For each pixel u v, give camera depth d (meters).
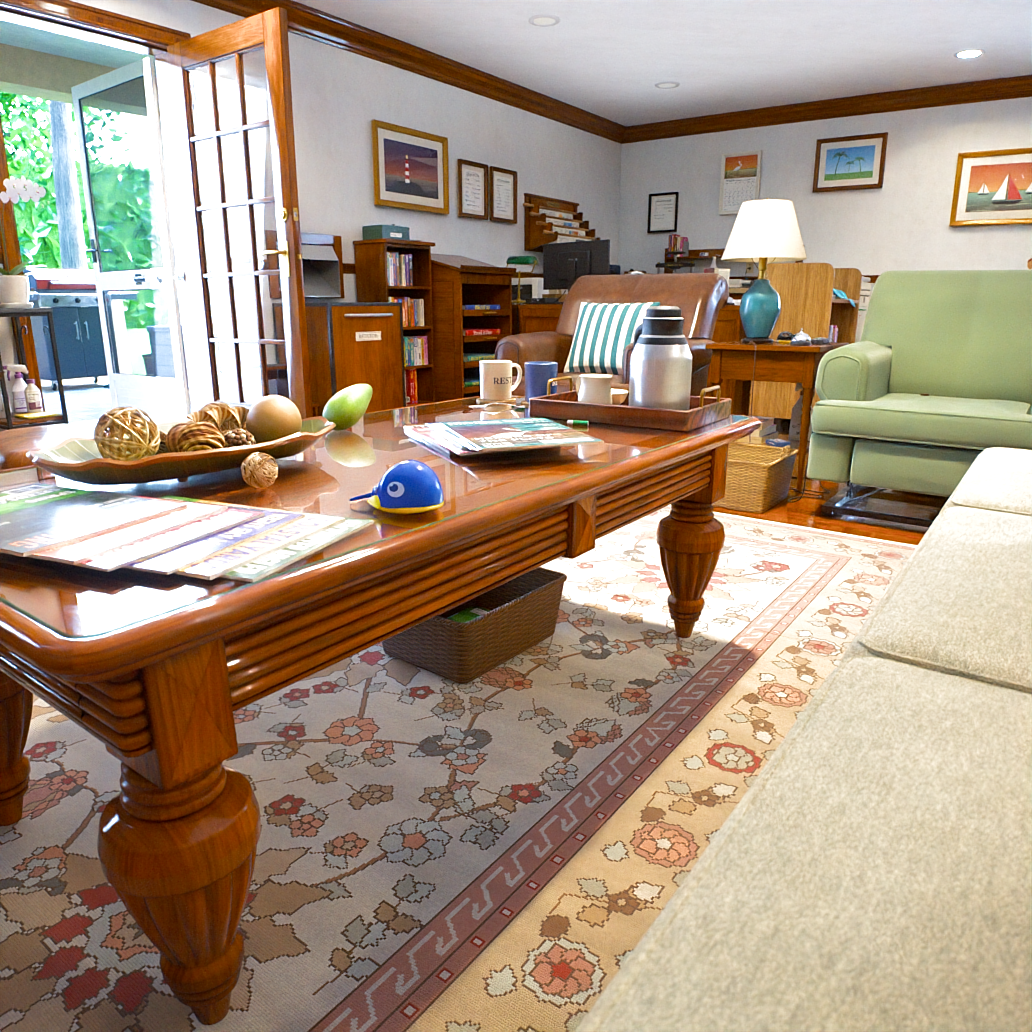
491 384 1.866
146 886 0.677
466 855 1.066
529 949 0.907
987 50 4.804
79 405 5.961
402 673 1.598
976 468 1.435
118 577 0.706
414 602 0.901
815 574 2.184
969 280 2.901
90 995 0.834
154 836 0.682
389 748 1.326
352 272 4.912
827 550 2.398
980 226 5.759
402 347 4.673
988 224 5.690
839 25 4.453
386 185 4.997
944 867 0.385
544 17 4.388
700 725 1.399
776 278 4.398
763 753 1.310
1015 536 0.954
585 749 1.324
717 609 1.934
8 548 0.697
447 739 1.355
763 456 3.116
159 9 3.646
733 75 5.499
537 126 6.221
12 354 3.399
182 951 0.734
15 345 3.402
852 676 0.622
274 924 0.941
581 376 1.607
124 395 4.805
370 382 4.510
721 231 6.952
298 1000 0.835
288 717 1.424
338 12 4.302
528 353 3.518
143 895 0.681
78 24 3.378
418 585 0.904
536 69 5.400
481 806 1.172
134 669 0.583
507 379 1.874
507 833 1.112
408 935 0.927
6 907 0.957
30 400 3.322
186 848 0.681
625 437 1.454
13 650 0.567
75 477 0.950
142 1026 0.799
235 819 0.719
